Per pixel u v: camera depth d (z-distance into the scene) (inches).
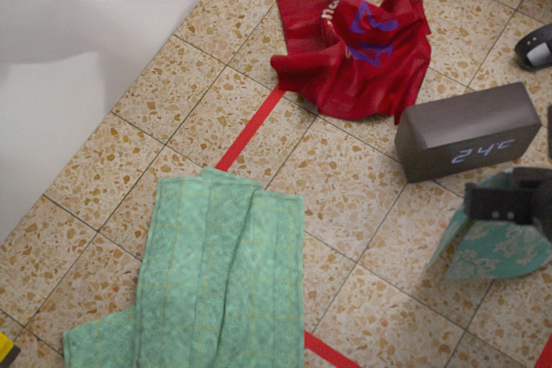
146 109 42.76
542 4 43.90
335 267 38.31
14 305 38.59
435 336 36.60
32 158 38.29
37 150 38.32
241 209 39.22
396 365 36.16
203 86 43.13
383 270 38.09
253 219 38.27
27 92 35.01
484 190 25.96
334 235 39.01
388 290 37.66
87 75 38.79
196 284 36.92
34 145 37.84
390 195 39.70
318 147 41.10
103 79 40.40
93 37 37.47
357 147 40.95
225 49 44.05
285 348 36.66
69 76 37.39
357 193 39.87
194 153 41.44
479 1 44.26
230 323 36.35
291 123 41.80
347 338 36.83
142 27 41.17
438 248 35.99
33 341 37.77
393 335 36.74
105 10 37.16
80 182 41.17
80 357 36.96
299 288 37.82
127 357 36.79
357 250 38.60
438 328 36.74
